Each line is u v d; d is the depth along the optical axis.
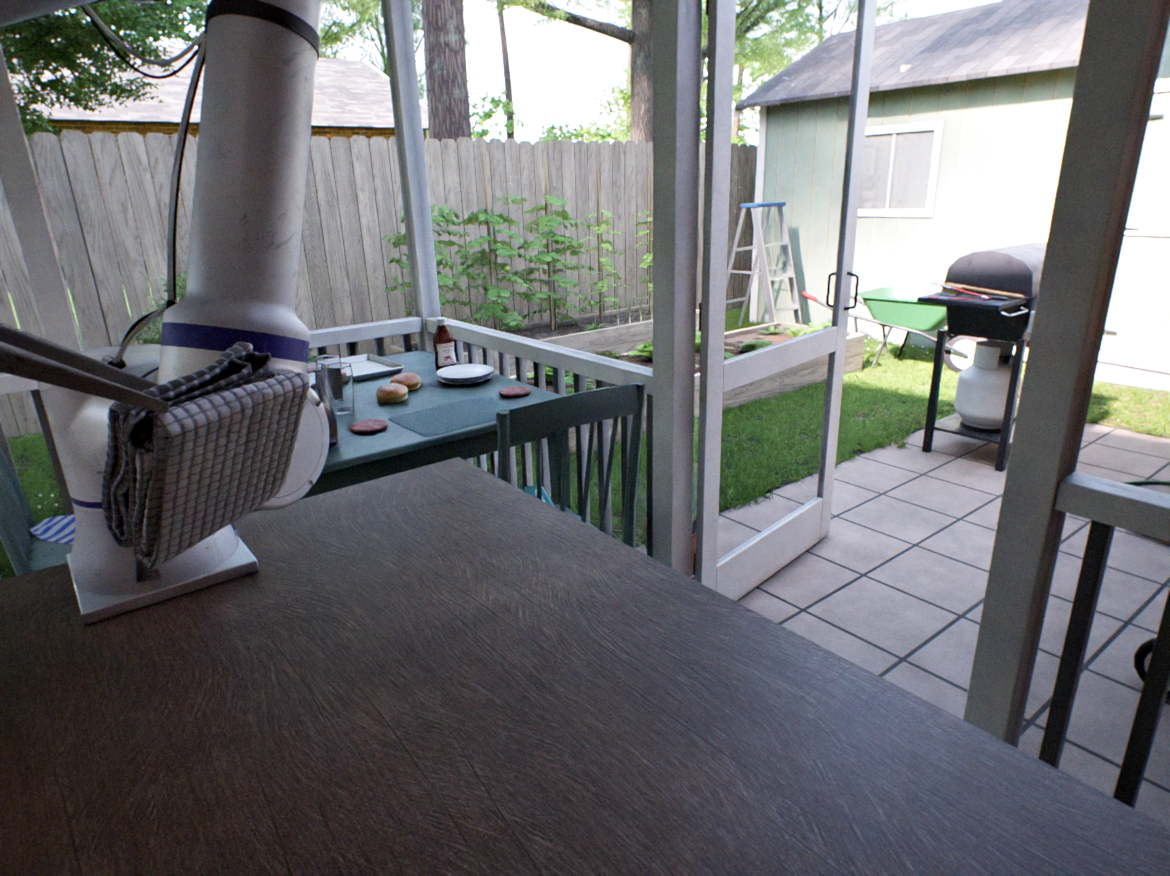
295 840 0.582
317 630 0.862
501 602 0.909
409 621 0.875
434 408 2.312
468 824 0.592
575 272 6.847
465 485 1.274
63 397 0.856
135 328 0.853
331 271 5.462
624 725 0.696
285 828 0.594
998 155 5.451
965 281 3.557
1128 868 0.538
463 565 1.002
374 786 0.633
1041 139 5.210
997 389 3.645
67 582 0.989
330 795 0.625
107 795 0.632
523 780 0.635
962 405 3.784
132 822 0.604
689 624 0.852
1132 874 0.533
